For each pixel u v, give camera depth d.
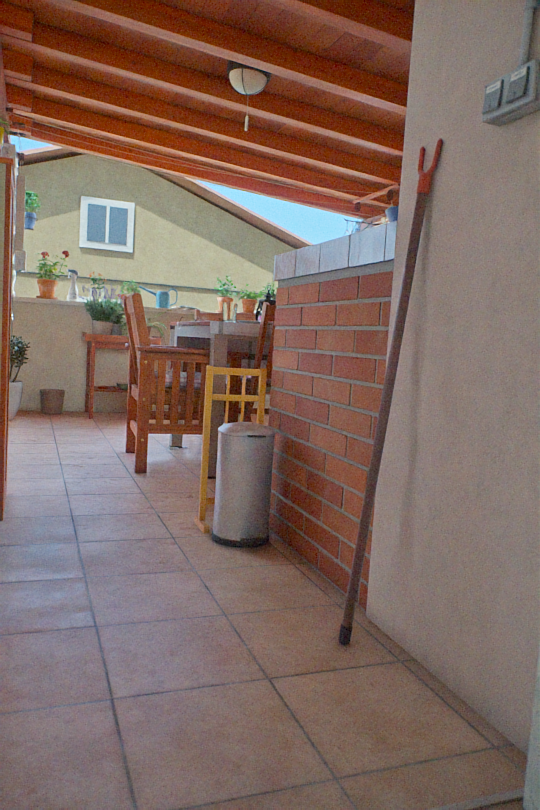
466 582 1.312
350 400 1.824
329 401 1.951
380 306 1.680
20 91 4.559
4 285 2.228
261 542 2.145
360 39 3.226
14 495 2.670
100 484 2.955
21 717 1.162
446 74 1.422
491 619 1.240
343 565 1.838
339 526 1.859
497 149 1.259
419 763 1.103
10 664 1.341
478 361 1.295
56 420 4.900
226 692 1.286
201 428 3.315
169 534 2.280
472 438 1.307
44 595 1.695
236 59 3.377
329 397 1.944
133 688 1.279
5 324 2.242
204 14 3.204
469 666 1.297
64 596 1.697
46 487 2.837
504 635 1.205
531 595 1.144
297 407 2.173
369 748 1.136
